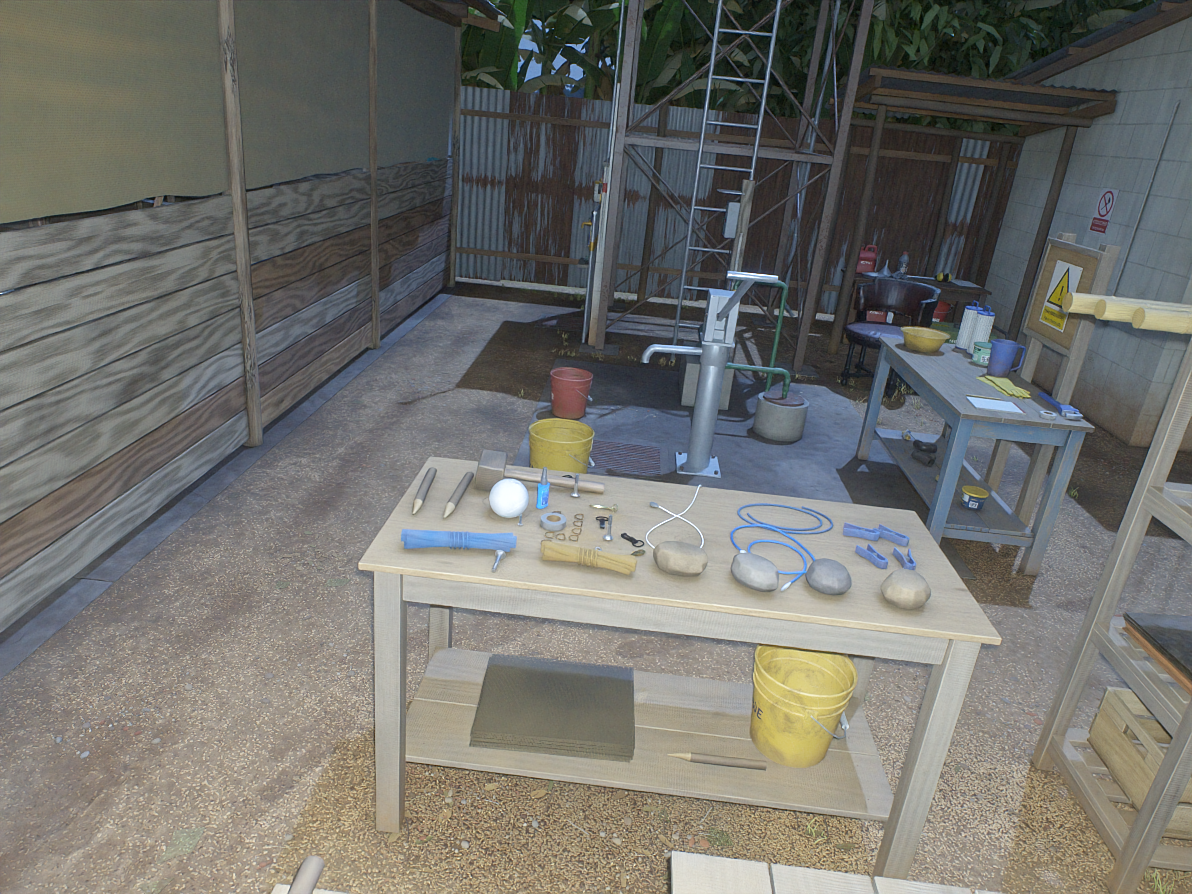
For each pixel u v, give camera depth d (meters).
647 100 13.416
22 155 2.485
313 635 2.821
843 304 7.077
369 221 5.698
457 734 2.162
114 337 3.011
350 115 5.155
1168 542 4.182
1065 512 4.419
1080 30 12.723
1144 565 3.912
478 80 12.123
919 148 7.940
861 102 7.624
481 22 7.647
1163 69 5.683
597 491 2.216
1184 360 2.070
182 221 3.372
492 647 2.850
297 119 4.381
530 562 1.850
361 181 5.444
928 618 1.782
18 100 2.443
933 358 4.292
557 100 8.019
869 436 4.815
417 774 2.281
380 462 4.211
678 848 2.128
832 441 5.118
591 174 8.244
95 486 3.000
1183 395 2.067
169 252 3.305
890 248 8.299
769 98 14.338
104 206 2.892
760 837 2.186
